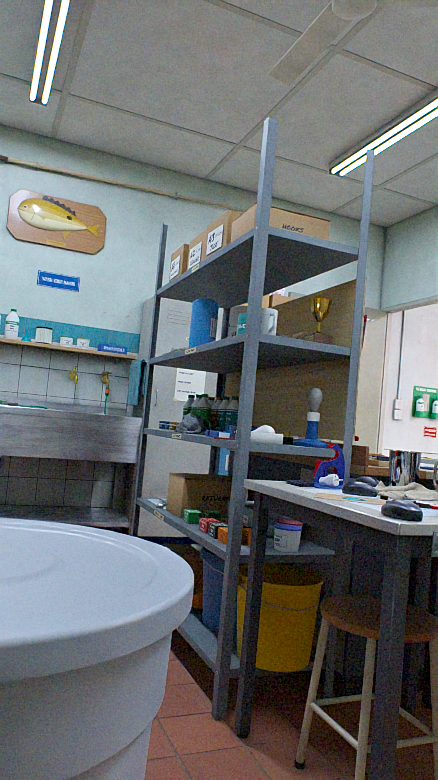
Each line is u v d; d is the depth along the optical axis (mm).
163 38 3040
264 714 1821
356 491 1549
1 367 4097
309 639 1845
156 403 4029
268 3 2723
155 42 3078
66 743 531
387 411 5411
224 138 4037
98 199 4384
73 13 2912
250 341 1820
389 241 5364
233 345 1974
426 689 1975
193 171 4611
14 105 3851
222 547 1881
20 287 4155
